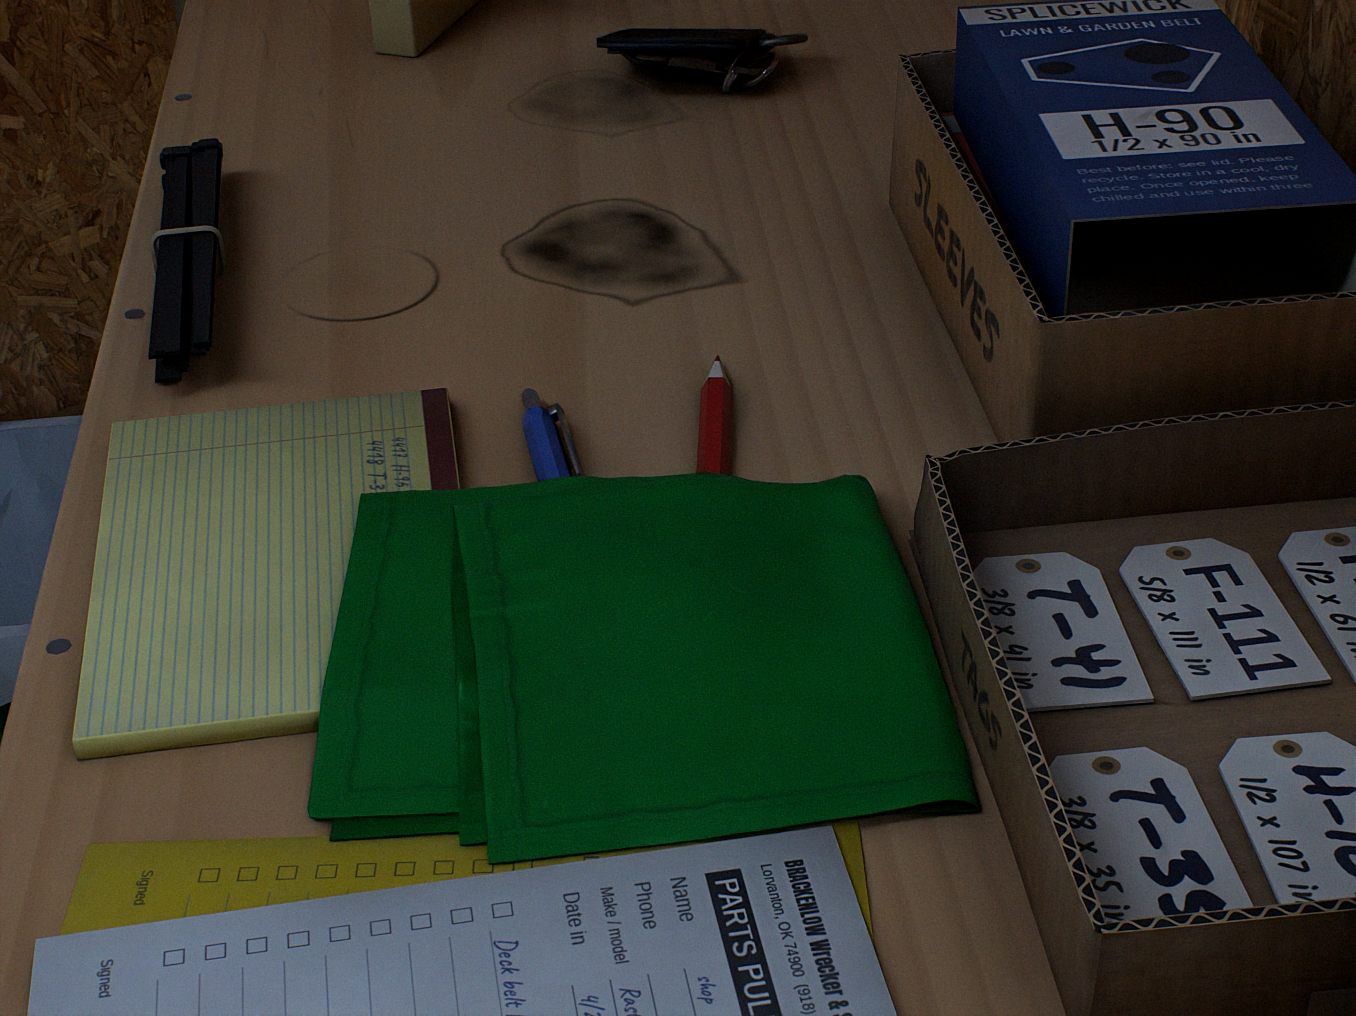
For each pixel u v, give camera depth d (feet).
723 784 1.667
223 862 1.629
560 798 1.660
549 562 1.879
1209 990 1.430
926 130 2.280
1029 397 1.945
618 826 1.637
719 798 1.654
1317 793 1.628
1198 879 1.555
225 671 1.794
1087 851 1.583
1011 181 2.132
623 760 1.694
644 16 3.066
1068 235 1.915
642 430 2.134
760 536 1.921
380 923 1.561
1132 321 1.897
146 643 1.830
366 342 2.300
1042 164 1.999
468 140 2.728
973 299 2.136
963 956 1.530
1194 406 1.956
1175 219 2.165
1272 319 1.914
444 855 1.628
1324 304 1.913
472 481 2.066
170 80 2.924
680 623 1.803
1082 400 1.937
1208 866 1.566
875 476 2.052
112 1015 1.495
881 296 2.350
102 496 2.065
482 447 2.117
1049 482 1.922
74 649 1.864
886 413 2.147
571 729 1.729
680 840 1.627
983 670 1.660
